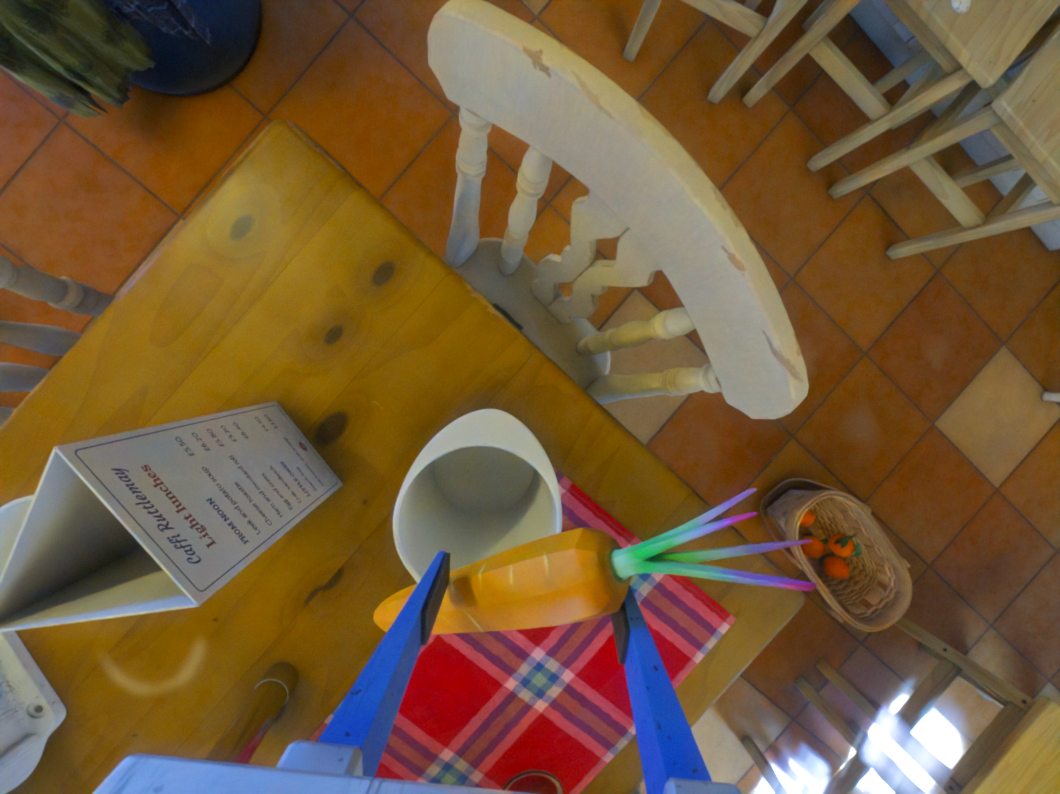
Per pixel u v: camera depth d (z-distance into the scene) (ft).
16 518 1.130
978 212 3.305
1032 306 4.356
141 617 1.388
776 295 1.141
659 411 4.086
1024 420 4.474
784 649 4.463
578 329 2.454
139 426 1.332
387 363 1.385
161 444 0.864
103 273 3.518
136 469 0.780
